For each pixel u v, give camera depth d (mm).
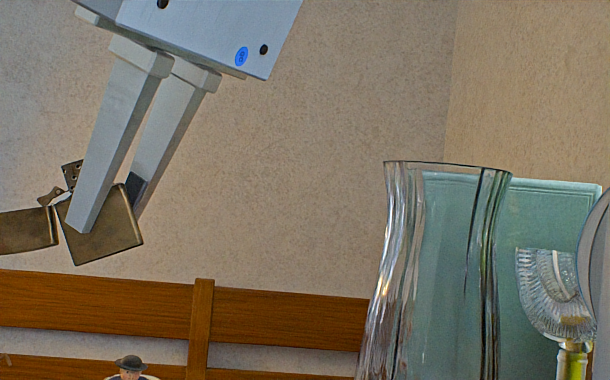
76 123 1559
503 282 480
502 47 1335
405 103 1649
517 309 476
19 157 1545
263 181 1611
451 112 1630
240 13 359
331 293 1634
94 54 1561
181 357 1594
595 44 971
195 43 340
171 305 1550
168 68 340
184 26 327
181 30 326
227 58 369
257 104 1607
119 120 343
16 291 1510
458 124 1567
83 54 1559
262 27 383
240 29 366
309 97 1621
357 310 1601
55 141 1554
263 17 379
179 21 322
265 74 409
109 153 347
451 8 1659
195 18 331
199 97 380
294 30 1615
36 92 1548
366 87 1637
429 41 1654
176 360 1593
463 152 1512
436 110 1658
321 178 1627
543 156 1105
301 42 1617
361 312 1602
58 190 371
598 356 155
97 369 1533
